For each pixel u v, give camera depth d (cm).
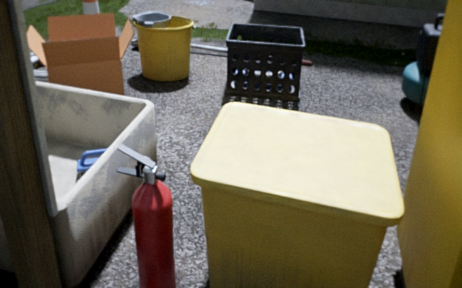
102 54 189.9
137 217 99.5
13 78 78.5
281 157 99.1
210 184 90.4
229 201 93.6
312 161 98.1
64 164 150.2
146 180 99.1
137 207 98.6
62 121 159.8
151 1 404.7
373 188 89.8
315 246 92.2
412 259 100.8
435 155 91.8
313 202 84.8
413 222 103.7
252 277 102.2
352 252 90.0
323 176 93.0
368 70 263.1
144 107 146.6
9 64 77.1
